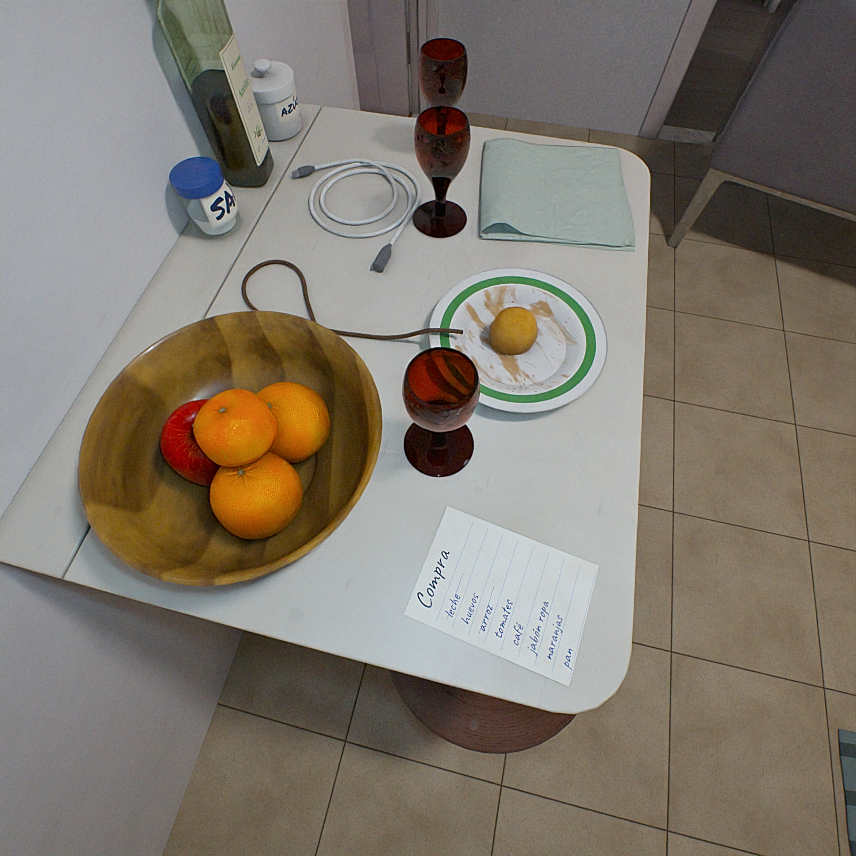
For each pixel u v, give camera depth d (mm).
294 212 635
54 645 552
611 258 595
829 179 1228
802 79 1097
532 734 625
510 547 437
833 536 1183
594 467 472
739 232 1652
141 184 540
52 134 427
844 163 1184
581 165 666
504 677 391
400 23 1651
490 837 928
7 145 391
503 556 434
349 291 574
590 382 492
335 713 1025
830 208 1296
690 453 1285
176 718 871
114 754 706
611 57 1681
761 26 2270
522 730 628
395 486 465
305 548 348
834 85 1077
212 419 362
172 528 417
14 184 404
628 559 432
